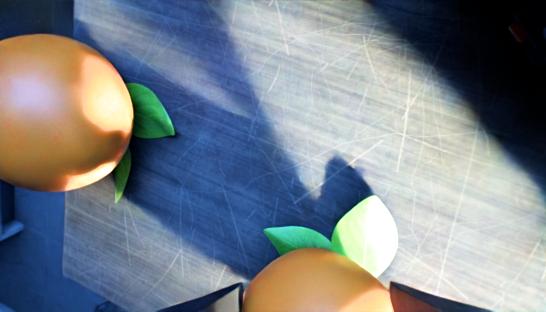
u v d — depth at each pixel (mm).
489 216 247
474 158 241
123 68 316
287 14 257
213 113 298
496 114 230
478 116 233
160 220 347
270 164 292
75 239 394
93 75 252
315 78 262
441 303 174
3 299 1869
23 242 1690
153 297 377
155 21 294
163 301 373
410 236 269
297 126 276
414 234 267
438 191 254
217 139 303
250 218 312
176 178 327
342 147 269
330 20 249
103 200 365
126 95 277
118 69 318
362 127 260
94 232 381
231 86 286
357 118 260
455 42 227
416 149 251
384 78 247
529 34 170
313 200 288
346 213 281
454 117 238
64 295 1689
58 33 1306
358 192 273
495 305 261
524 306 254
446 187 251
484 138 236
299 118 274
